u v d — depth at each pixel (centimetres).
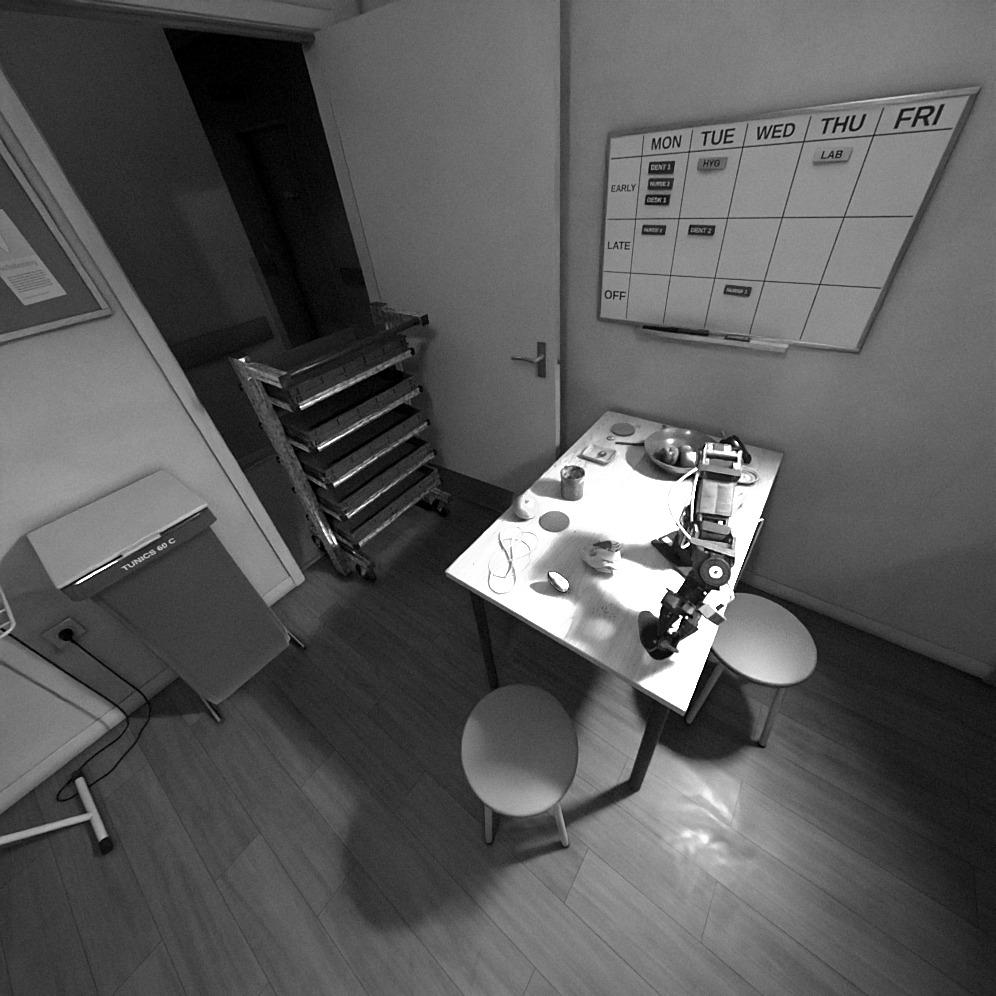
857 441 138.8
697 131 120.0
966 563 139.0
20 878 133.9
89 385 132.3
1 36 174.6
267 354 298.9
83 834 141.8
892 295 115.1
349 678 177.2
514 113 128.4
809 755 141.5
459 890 122.9
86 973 116.2
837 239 114.7
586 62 127.6
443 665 178.1
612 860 125.1
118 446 142.9
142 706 175.4
